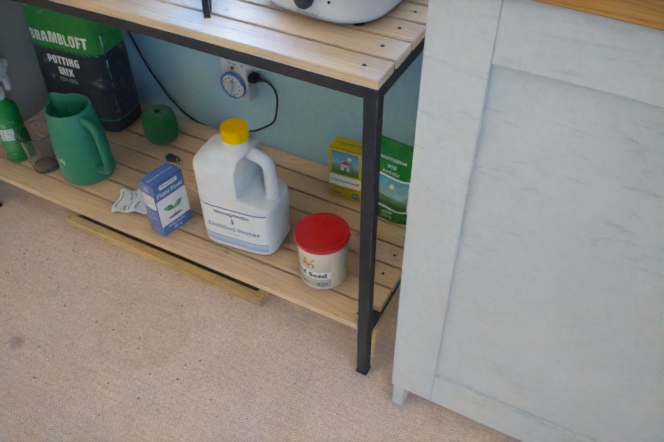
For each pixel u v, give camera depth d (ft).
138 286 4.369
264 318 4.169
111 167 4.241
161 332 4.092
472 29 1.968
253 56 2.669
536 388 2.970
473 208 2.455
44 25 4.374
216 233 3.944
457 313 2.896
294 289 3.746
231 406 3.713
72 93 4.263
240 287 4.279
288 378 3.846
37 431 3.589
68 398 3.747
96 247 4.635
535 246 2.430
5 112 4.326
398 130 4.263
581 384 2.805
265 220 3.718
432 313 2.939
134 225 4.137
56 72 4.633
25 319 4.164
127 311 4.214
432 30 2.033
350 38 2.670
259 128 4.771
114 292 4.331
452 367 3.178
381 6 2.711
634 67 1.807
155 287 4.362
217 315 4.188
